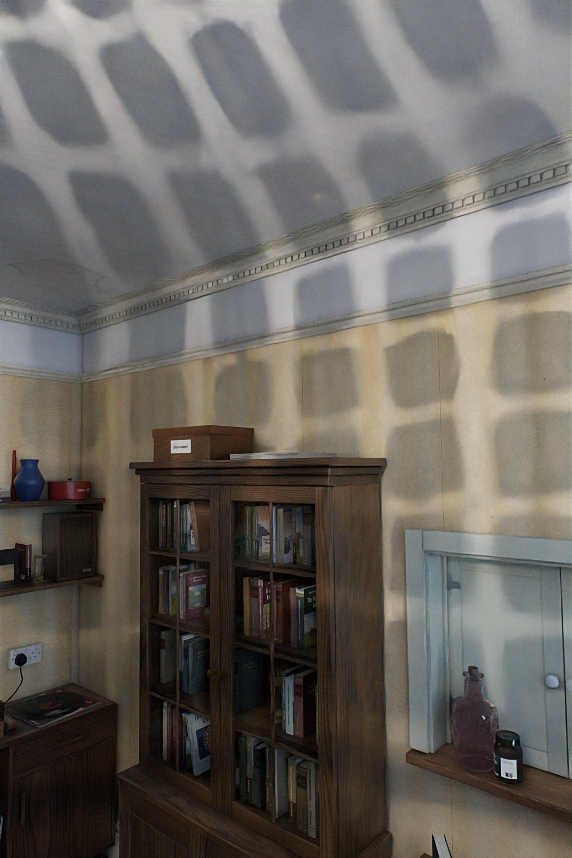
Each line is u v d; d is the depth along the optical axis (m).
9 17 1.030
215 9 1.017
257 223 1.908
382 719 1.739
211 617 1.885
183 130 1.379
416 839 1.691
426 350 1.734
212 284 2.361
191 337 2.470
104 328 2.932
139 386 2.709
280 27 1.061
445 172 1.591
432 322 1.725
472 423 1.630
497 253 1.602
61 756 2.454
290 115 1.326
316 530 1.614
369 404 1.860
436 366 1.710
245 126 1.366
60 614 2.914
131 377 2.756
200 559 1.936
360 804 1.631
